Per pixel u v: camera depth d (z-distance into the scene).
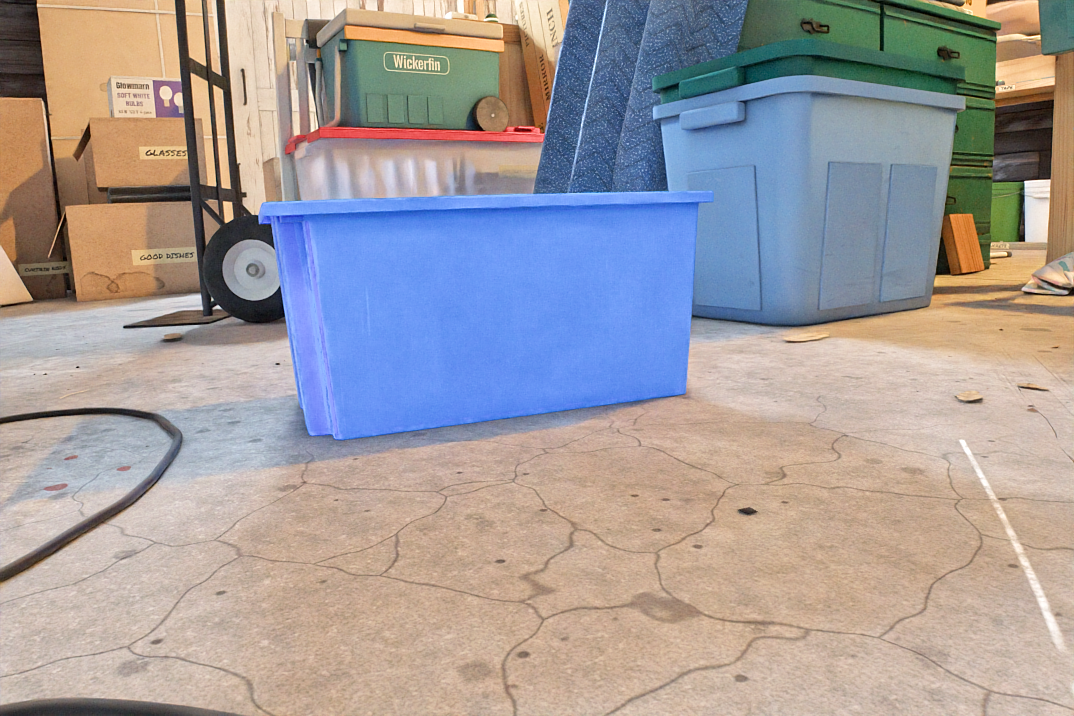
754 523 0.471
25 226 3.009
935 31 2.211
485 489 0.556
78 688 0.315
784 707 0.288
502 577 0.412
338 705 0.302
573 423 0.733
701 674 0.314
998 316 1.359
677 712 0.289
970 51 2.324
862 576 0.393
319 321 0.678
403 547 0.457
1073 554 0.401
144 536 0.486
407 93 2.677
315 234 0.658
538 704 0.299
